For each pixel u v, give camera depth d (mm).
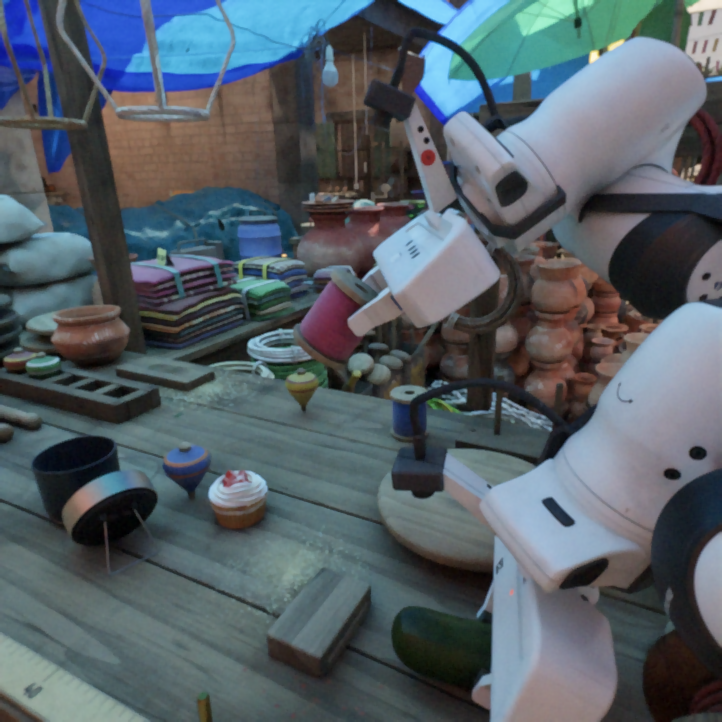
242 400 975
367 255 2834
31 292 1854
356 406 937
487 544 524
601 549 306
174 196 4603
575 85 411
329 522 628
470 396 903
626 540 314
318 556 571
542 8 3631
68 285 1956
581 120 401
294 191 5458
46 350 1371
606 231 439
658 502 306
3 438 840
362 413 909
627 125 399
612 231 433
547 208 410
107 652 468
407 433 805
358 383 2012
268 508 658
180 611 508
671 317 311
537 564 299
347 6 3506
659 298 410
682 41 2623
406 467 372
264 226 2738
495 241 452
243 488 612
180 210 4413
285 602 514
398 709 411
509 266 753
